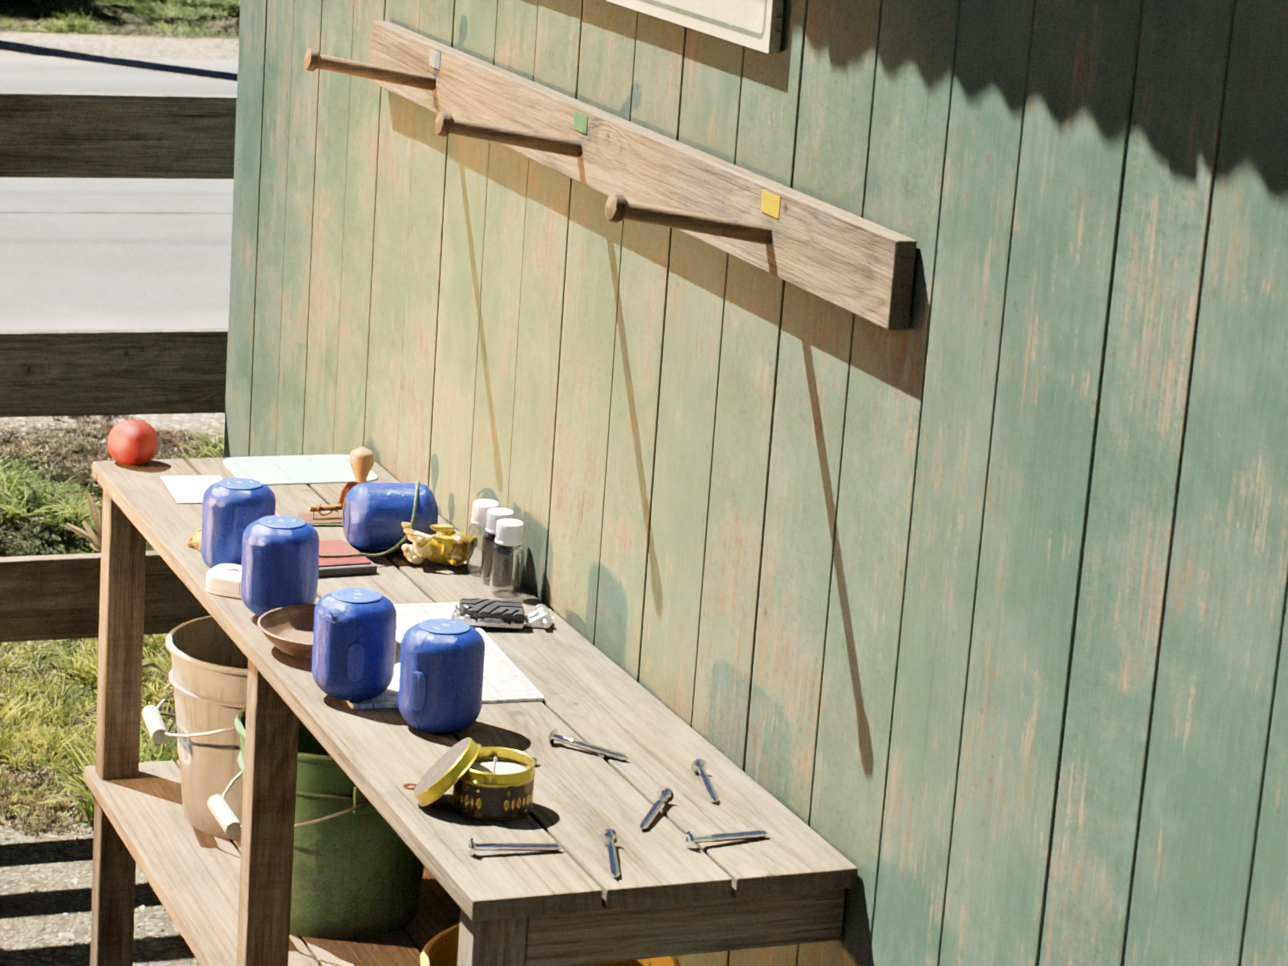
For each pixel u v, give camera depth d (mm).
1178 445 2328
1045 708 2523
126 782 4116
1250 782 2253
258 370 4703
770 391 2997
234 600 3510
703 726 3173
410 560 3692
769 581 3015
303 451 4491
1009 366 2561
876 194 2777
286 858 3448
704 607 3161
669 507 3239
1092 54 2424
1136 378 2380
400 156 4035
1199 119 2288
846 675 2863
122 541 4042
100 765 4119
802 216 2866
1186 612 2325
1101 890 2452
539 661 3371
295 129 4476
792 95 2931
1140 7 2359
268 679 3299
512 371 3667
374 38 4044
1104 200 2414
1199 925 2322
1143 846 2392
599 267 3400
